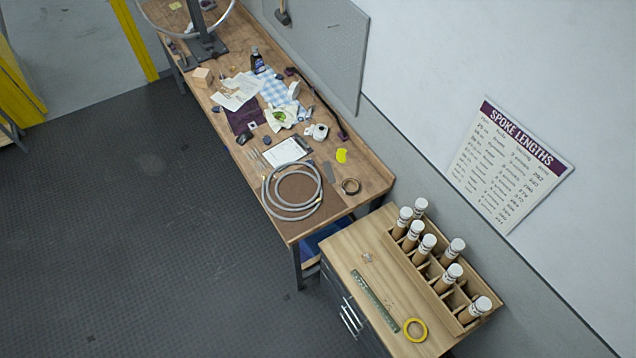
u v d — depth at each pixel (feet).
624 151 2.786
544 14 2.846
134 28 10.444
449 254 5.056
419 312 5.452
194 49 8.074
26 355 7.504
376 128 5.887
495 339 5.613
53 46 12.933
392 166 5.988
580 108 2.929
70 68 12.295
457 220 5.081
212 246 8.788
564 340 4.291
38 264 8.562
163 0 9.243
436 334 5.284
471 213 4.741
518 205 3.925
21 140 10.604
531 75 3.166
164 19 8.805
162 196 9.555
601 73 2.683
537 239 3.953
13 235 8.969
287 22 6.626
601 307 3.621
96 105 11.354
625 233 3.068
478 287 5.158
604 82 2.693
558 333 4.327
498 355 5.748
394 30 4.451
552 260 3.901
